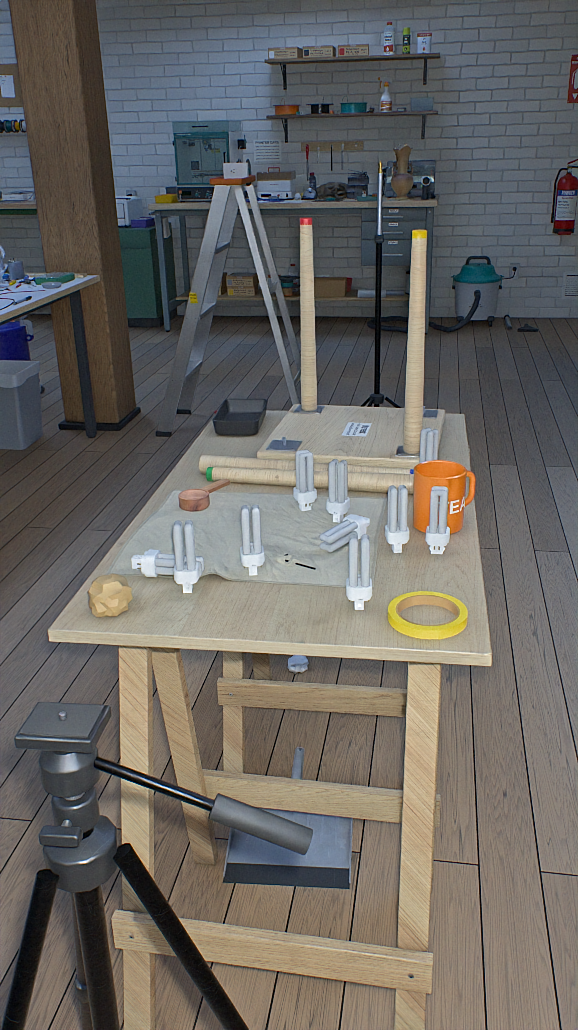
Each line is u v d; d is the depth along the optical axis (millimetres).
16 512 3421
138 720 1304
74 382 4312
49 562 3007
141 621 1150
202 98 6553
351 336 6300
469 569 1268
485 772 1974
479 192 6504
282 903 1651
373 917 1618
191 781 1600
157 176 6815
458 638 1095
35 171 3953
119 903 1660
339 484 1397
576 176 6366
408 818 1254
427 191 5981
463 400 4725
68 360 4273
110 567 1296
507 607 2655
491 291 6395
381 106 6253
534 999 1463
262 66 6409
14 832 1837
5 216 7119
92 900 787
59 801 744
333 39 6273
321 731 2120
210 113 6583
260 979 1506
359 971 1290
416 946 1286
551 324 6522
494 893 1663
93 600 1150
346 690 1877
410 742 1234
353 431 1803
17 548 3117
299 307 7030
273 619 1147
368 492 1550
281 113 6315
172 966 1533
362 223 6073
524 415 4450
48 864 760
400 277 6821
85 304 4152
